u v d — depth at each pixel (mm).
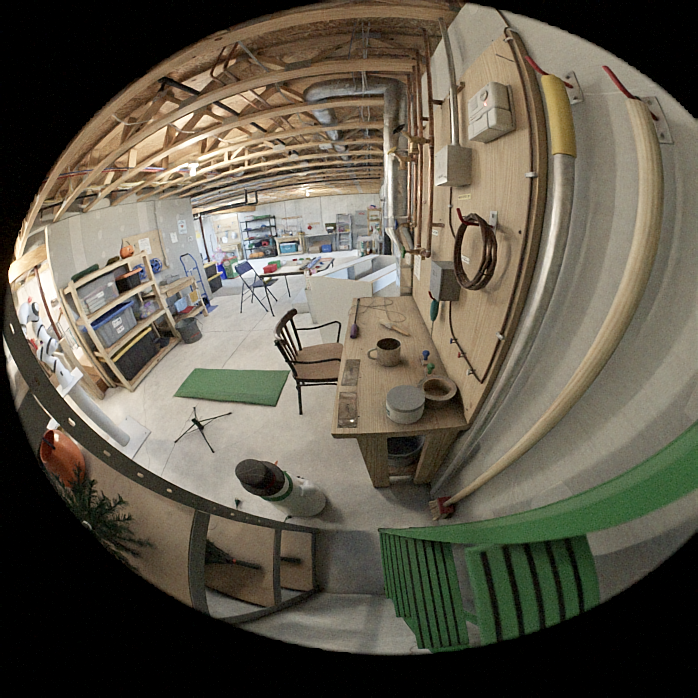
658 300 110
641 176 67
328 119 1050
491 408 364
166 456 902
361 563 553
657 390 106
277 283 4344
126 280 1400
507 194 293
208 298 3571
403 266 1268
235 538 341
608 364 172
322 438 1314
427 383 641
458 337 604
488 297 420
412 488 1003
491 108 189
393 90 653
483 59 129
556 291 254
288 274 2586
